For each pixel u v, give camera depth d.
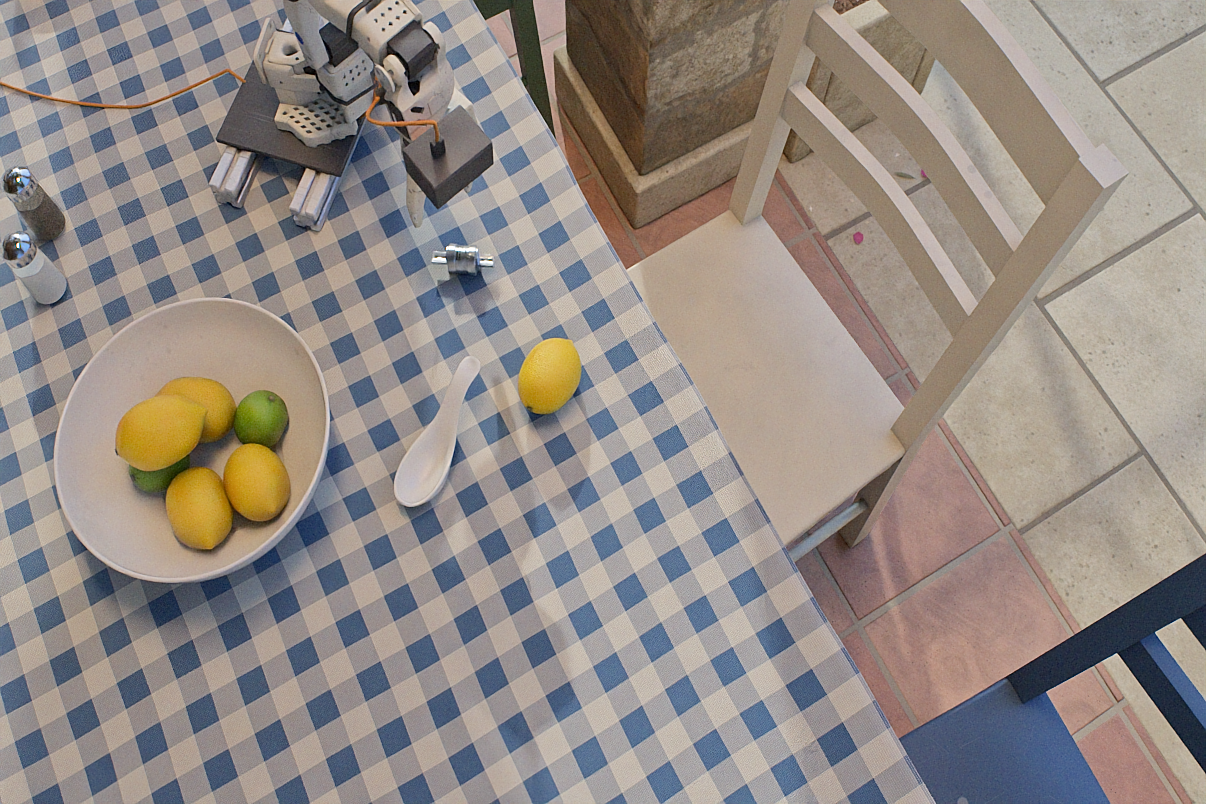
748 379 1.405
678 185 1.971
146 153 1.176
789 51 1.234
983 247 1.104
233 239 1.135
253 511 0.965
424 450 1.033
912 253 1.216
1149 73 2.168
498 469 1.040
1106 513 1.819
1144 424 1.881
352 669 0.968
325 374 1.077
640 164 1.894
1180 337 1.945
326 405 0.955
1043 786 1.216
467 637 0.979
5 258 1.032
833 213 2.039
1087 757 1.670
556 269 1.123
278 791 0.929
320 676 0.966
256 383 1.041
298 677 0.966
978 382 1.909
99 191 1.157
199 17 1.247
